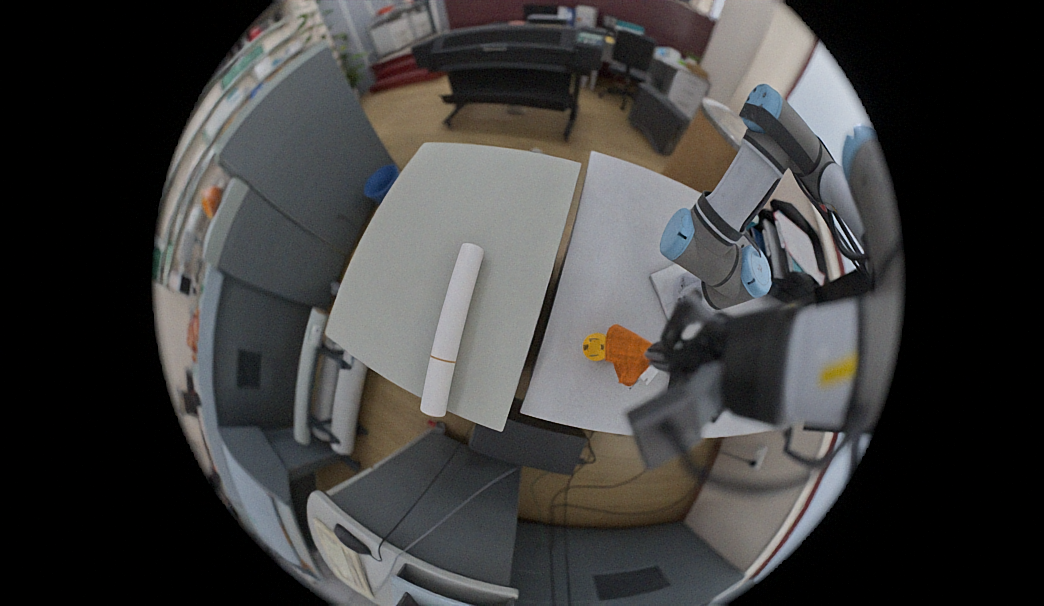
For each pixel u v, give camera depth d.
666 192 0.522
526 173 0.475
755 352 0.069
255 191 0.455
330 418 0.843
